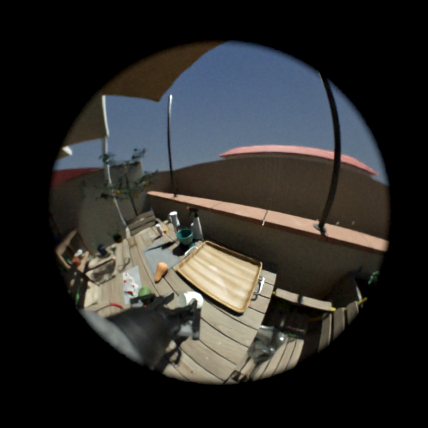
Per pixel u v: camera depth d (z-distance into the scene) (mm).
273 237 488
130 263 409
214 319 214
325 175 1395
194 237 691
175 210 1138
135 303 73
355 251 153
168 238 701
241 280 374
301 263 407
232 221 636
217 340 135
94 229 921
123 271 337
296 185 2036
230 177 3244
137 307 51
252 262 465
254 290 300
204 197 4443
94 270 587
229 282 370
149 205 2101
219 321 206
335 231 281
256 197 2944
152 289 299
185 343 114
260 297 282
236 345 114
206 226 840
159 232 695
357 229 917
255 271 411
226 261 493
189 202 867
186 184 4954
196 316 87
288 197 2299
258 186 2766
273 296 653
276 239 480
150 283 327
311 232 329
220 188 3692
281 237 456
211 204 777
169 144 856
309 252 362
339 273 223
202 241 680
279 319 273
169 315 71
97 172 826
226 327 182
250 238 594
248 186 2972
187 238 551
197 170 4073
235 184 3234
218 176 3531
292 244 423
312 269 361
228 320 208
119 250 487
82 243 629
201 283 367
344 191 1111
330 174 1286
